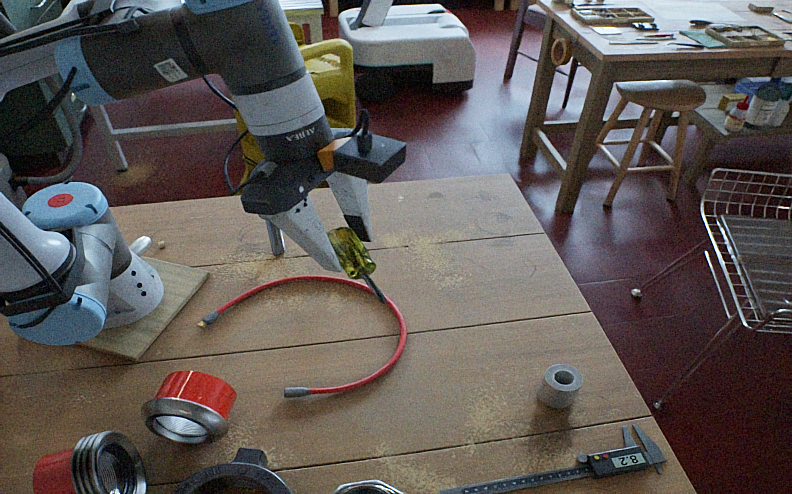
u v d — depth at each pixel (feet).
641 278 6.685
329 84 5.863
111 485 1.971
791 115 7.635
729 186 8.129
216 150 8.593
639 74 6.132
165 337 2.569
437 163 8.408
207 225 3.163
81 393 2.331
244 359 2.489
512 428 2.258
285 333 2.604
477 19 12.885
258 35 1.392
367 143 1.528
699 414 5.308
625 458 2.118
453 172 8.242
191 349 2.522
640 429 2.245
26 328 1.935
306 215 1.697
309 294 2.788
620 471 2.081
